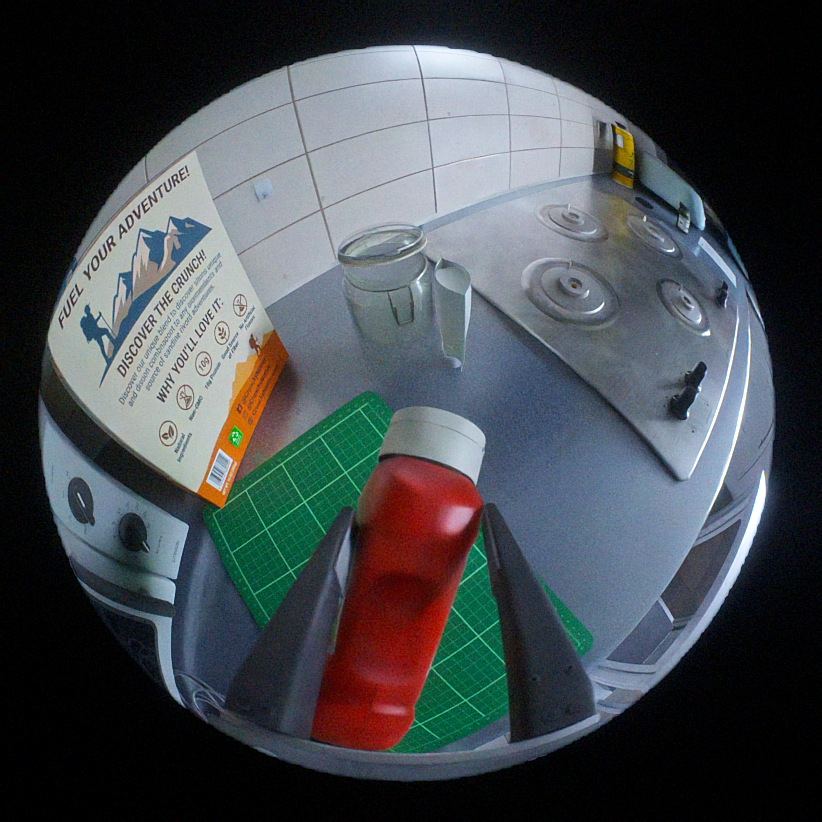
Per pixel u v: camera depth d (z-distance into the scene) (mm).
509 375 386
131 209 137
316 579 99
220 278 278
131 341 193
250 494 344
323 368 415
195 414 283
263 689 56
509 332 415
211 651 258
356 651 105
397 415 170
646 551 271
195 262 240
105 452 396
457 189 536
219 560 312
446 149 452
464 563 126
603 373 366
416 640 111
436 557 120
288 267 467
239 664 252
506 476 332
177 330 242
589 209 554
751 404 714
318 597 92
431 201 529
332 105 291
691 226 594
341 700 92
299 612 85
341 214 453
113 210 187
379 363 410
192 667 241
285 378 415
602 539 288
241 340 332
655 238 499
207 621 277
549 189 598
